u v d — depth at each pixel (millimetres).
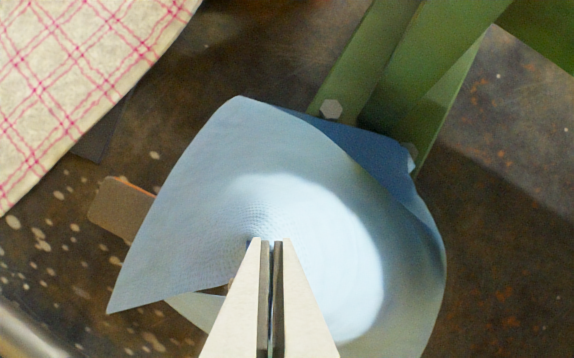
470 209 325
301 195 147
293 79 337
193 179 215
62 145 318
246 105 283
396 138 321
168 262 163
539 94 339
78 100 323
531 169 330
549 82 340
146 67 326
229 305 82
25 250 316
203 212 163
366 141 316
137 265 196
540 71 342
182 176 234
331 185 175
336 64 329
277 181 158
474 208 325
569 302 315
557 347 310
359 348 244
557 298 316
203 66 337
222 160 213
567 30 213
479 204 325
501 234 322
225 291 314
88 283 313
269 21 343
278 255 100
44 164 317
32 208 320
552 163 331
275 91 335
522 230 323
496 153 331
